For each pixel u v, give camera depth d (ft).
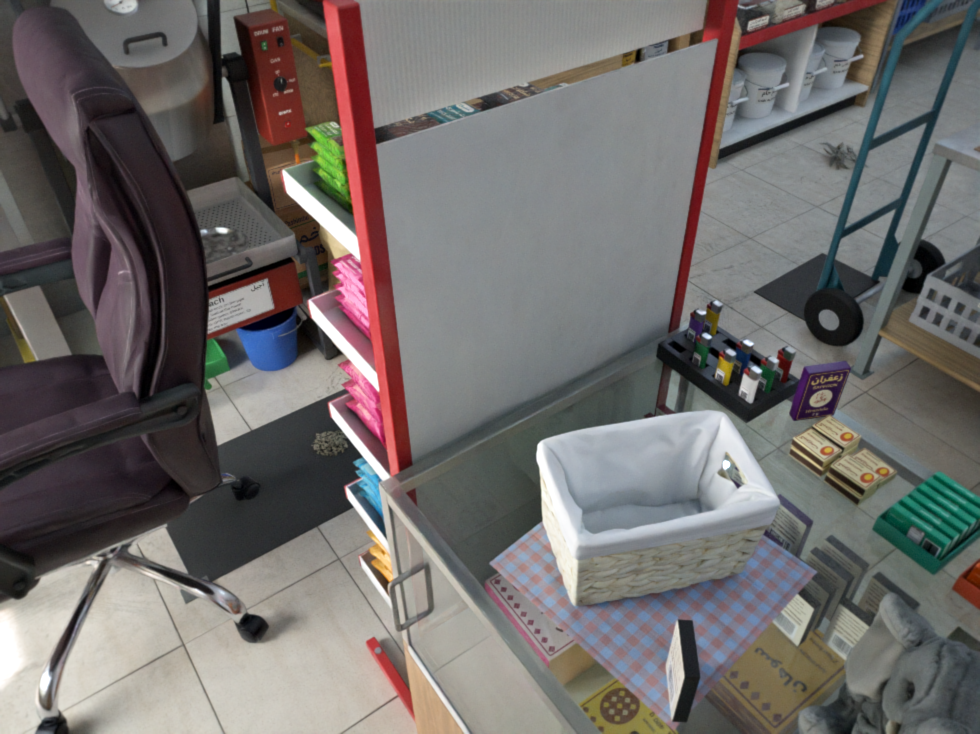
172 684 6.014
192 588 6.064
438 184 2.955
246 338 8.297
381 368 3.323
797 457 3.633
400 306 3.169
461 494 4.117
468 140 2.928
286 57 7.433
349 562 6.791
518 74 3.016
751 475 2.978
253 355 8.484
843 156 11.928
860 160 7.849
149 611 6.475
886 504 7.184
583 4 3.020
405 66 2.721
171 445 5.014
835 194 11.290
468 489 4.130
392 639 6.255
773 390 3.862
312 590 6.594
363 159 2.696
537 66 3.048
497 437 3.843
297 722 5.782
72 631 5.809
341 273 3.967
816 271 9.859
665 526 2.797
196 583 6.083
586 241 3.622
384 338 3.193
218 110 7.856
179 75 6.556
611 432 3.145
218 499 7.311
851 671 2.511
